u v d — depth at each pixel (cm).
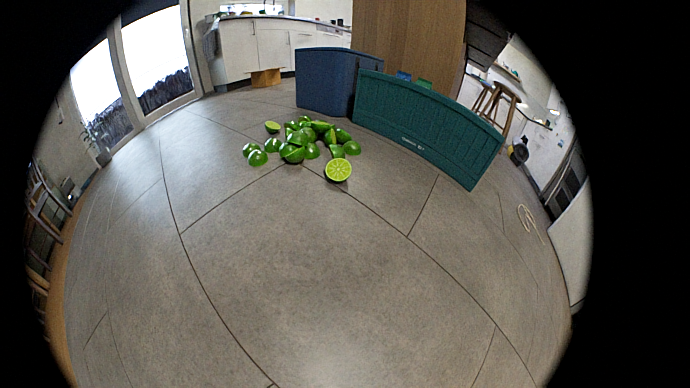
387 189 31.8
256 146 37.8
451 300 18.7
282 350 16.8
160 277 21.0
